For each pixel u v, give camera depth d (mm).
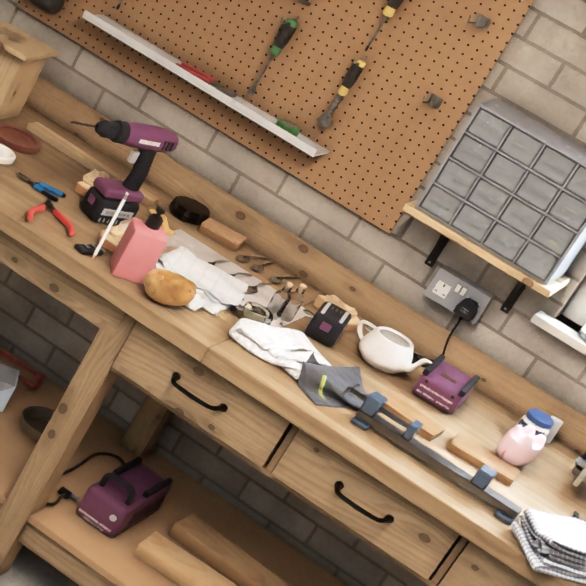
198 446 4061
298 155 3761
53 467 3488
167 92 3874
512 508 3106
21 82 3823
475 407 3575
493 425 3528
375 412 3181
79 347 4153
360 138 3687
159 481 3760
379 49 3626
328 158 3731
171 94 3870
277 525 4009
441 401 3449
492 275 3642
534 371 3645
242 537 3891
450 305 3652
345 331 3631
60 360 4186
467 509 3077
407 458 3162
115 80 3953
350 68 3635
